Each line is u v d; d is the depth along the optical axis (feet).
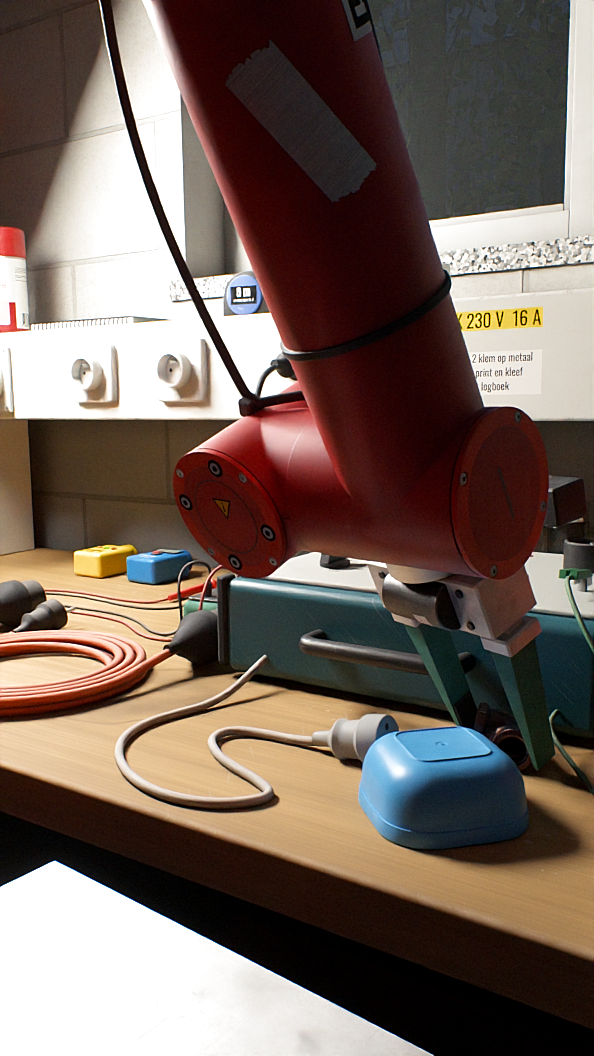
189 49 1.049
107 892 1.616
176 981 1.368
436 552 1.326
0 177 5.301
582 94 3.777
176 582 4.362
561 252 3.561
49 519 5.434
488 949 1.524
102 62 4.764
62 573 4.629
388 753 1.883
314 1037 1.245
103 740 2.343
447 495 1.267
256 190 1.118
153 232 4.716
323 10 1.023
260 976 1.376
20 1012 1.304
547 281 3.624
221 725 2.439
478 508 1.298
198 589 4.058
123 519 5.093
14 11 5.071
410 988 3.724
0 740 2.354
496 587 1.861
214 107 1.078
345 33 1.047
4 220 5.328
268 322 3.601
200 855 1.868
